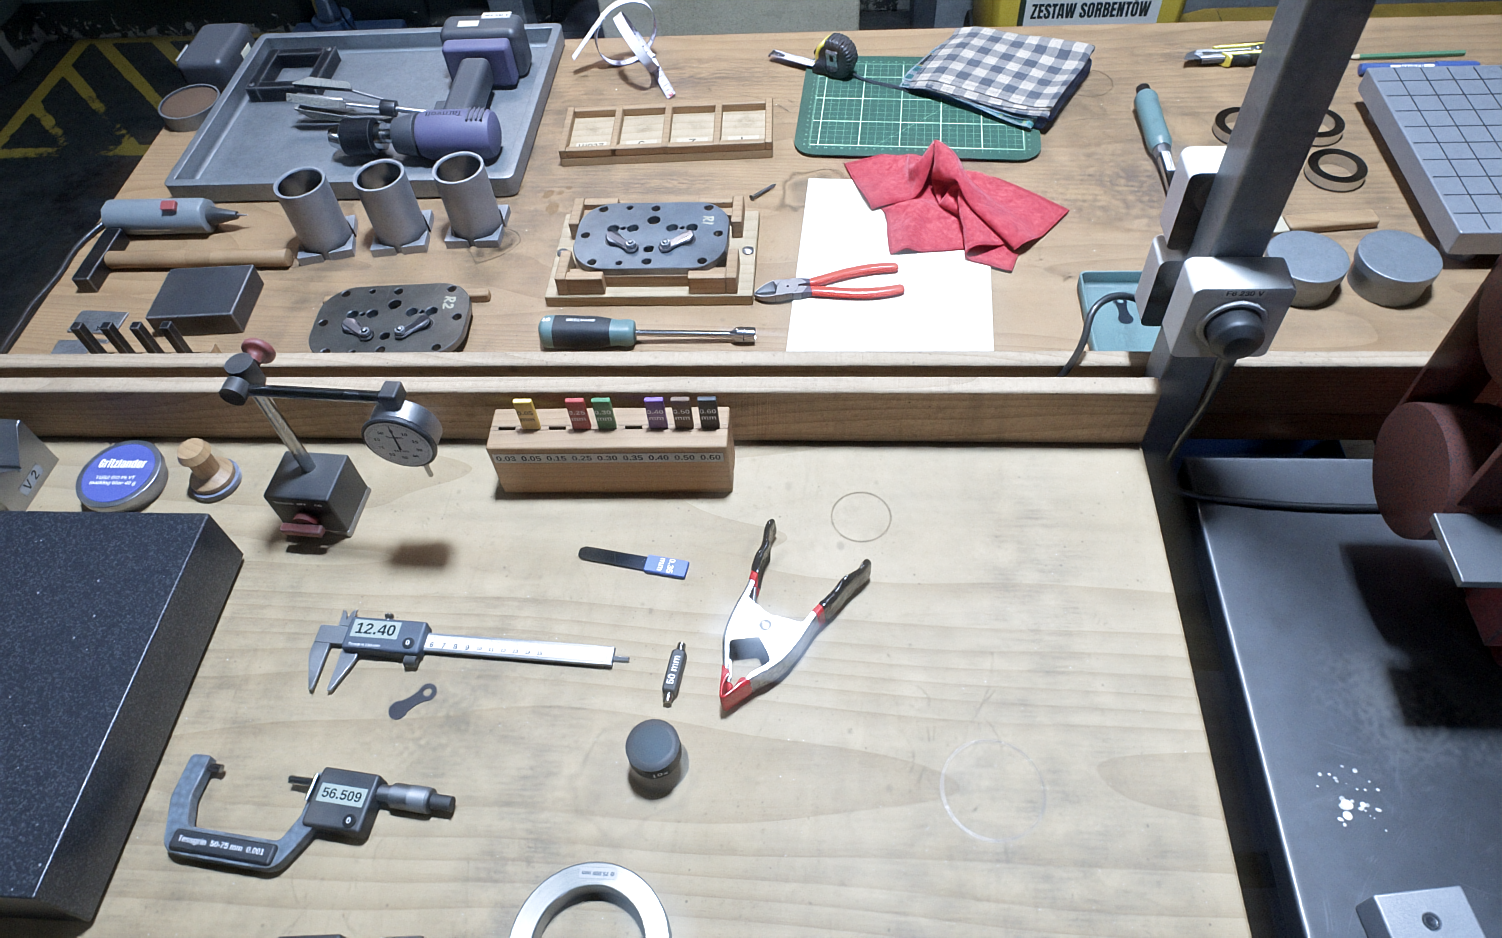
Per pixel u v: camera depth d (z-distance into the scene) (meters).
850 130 1.252
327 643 0.812
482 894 0.692
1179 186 0.760
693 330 1.046
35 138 2.935
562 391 0.878
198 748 0.770
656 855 0.700
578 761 0.745
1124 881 0.670
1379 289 1.012
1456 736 0.753
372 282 1.146
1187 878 0.668
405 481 0.916
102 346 1.036
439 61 1.418
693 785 0.729
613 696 0.775
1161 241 0.817
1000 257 1.095
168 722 0.771
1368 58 1.281
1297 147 0.667
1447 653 0.793
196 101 1.370
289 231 1.213
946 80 1.268
